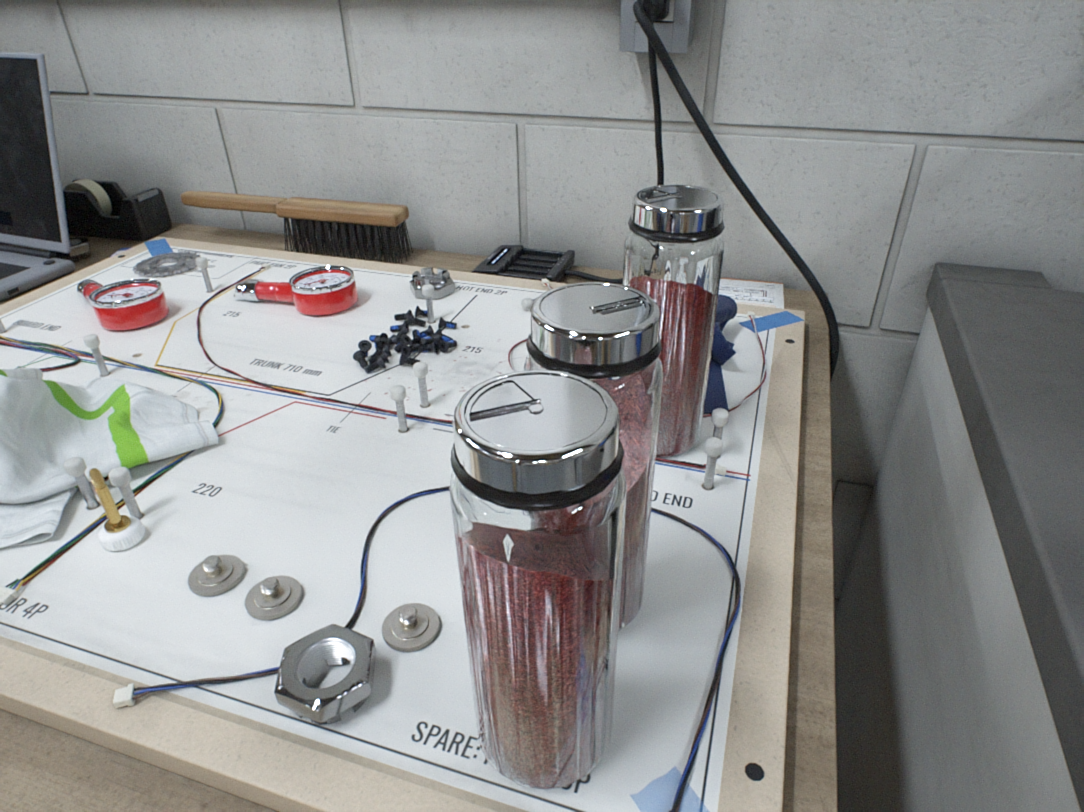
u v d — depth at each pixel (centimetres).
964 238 70.2
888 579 71.8
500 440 21.0
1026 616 37.8
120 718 32.5
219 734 31.8
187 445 48.9
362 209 82.4
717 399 54.2
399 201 88.2
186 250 84.4
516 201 83.3
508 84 76.5
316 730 31.8
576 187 80.0
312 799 29.3
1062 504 40.6
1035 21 60.0
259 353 62.2
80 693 33.7
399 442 50.5
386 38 78.1
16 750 33.2
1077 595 34.9
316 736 31.6
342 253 87.8
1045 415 48.2
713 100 71.3
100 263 81.3
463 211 86.1
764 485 45.9
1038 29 60.2
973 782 42.4
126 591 39.0
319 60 81.9
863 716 72.7
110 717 32.6
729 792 29.3
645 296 29.5
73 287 75.4
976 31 61.6
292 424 52.7
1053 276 69.5
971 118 65.0
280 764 30.6
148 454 47.3
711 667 34.3
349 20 78.7
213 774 30.6
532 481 20.6
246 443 50.7
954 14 61.5
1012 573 40.5
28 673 34.7
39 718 33.9
